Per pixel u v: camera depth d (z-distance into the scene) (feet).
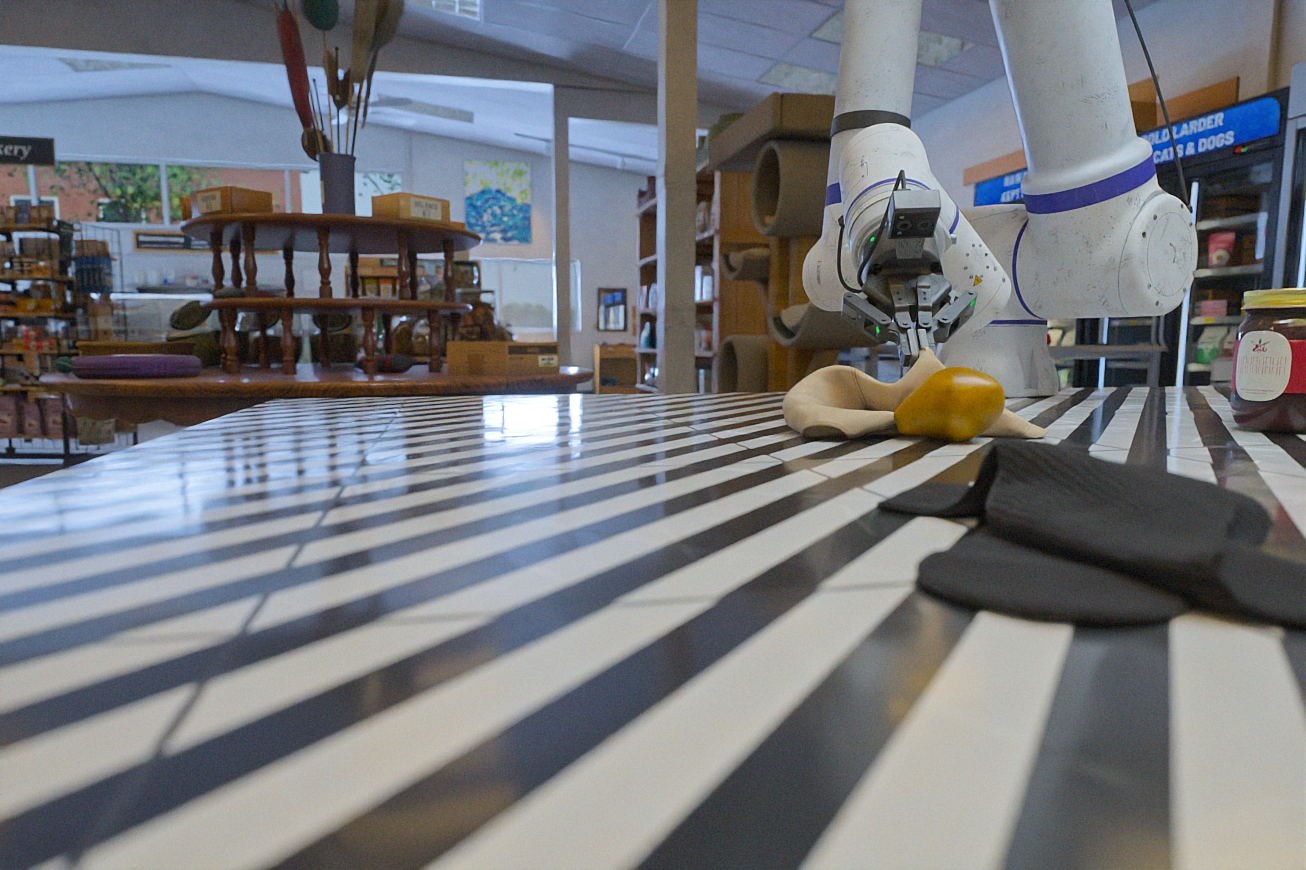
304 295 38.448
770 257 12.980
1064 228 3.608
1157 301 3.572
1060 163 3.523
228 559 1.031
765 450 2.074
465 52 26.906
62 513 1.304
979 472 1.230
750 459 1.915
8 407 18.106
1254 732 0.578
